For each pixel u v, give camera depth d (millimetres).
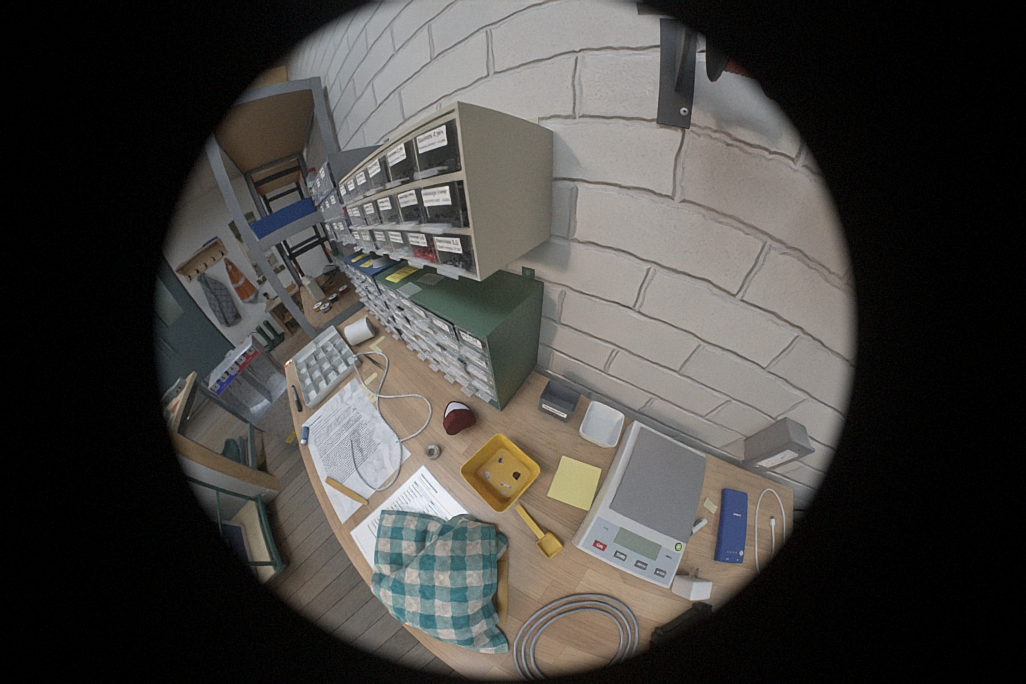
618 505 190
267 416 763
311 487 764
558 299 309
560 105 132
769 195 66
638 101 93
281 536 439
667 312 206
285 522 522
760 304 116
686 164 106
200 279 793
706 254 140
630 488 204
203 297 893
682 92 64
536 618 108
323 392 388
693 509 152
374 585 111
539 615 111
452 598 110
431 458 304
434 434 344
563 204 211
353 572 447
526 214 185
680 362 226
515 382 377
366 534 190
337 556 490
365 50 130
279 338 1937
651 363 262
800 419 98
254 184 482
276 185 819
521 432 343
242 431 903
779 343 110
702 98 57
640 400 318
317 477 248
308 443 298
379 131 277
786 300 91
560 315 326
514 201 161
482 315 251
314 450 289
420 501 249
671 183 126
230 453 519
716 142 75
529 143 140
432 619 84
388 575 128
